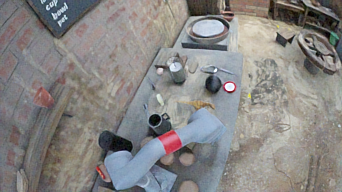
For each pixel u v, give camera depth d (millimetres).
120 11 711
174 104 829
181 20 1505
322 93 1022
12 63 258
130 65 908
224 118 685
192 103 713
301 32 1141
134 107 913
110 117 817
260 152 1097
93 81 663
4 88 238
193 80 878
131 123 852
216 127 291
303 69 1313
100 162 758
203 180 551
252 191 914
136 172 215
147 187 457
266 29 1931
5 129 237
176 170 618
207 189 520
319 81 1112
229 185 1038
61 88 406
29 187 212
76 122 592
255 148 1141
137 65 977
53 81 456
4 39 195
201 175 568
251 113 1348
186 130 284
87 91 635
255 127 1252
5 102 244
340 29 826
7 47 220
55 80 465
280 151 1007
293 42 1591
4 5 130
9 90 260
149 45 1054
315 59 900
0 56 197
